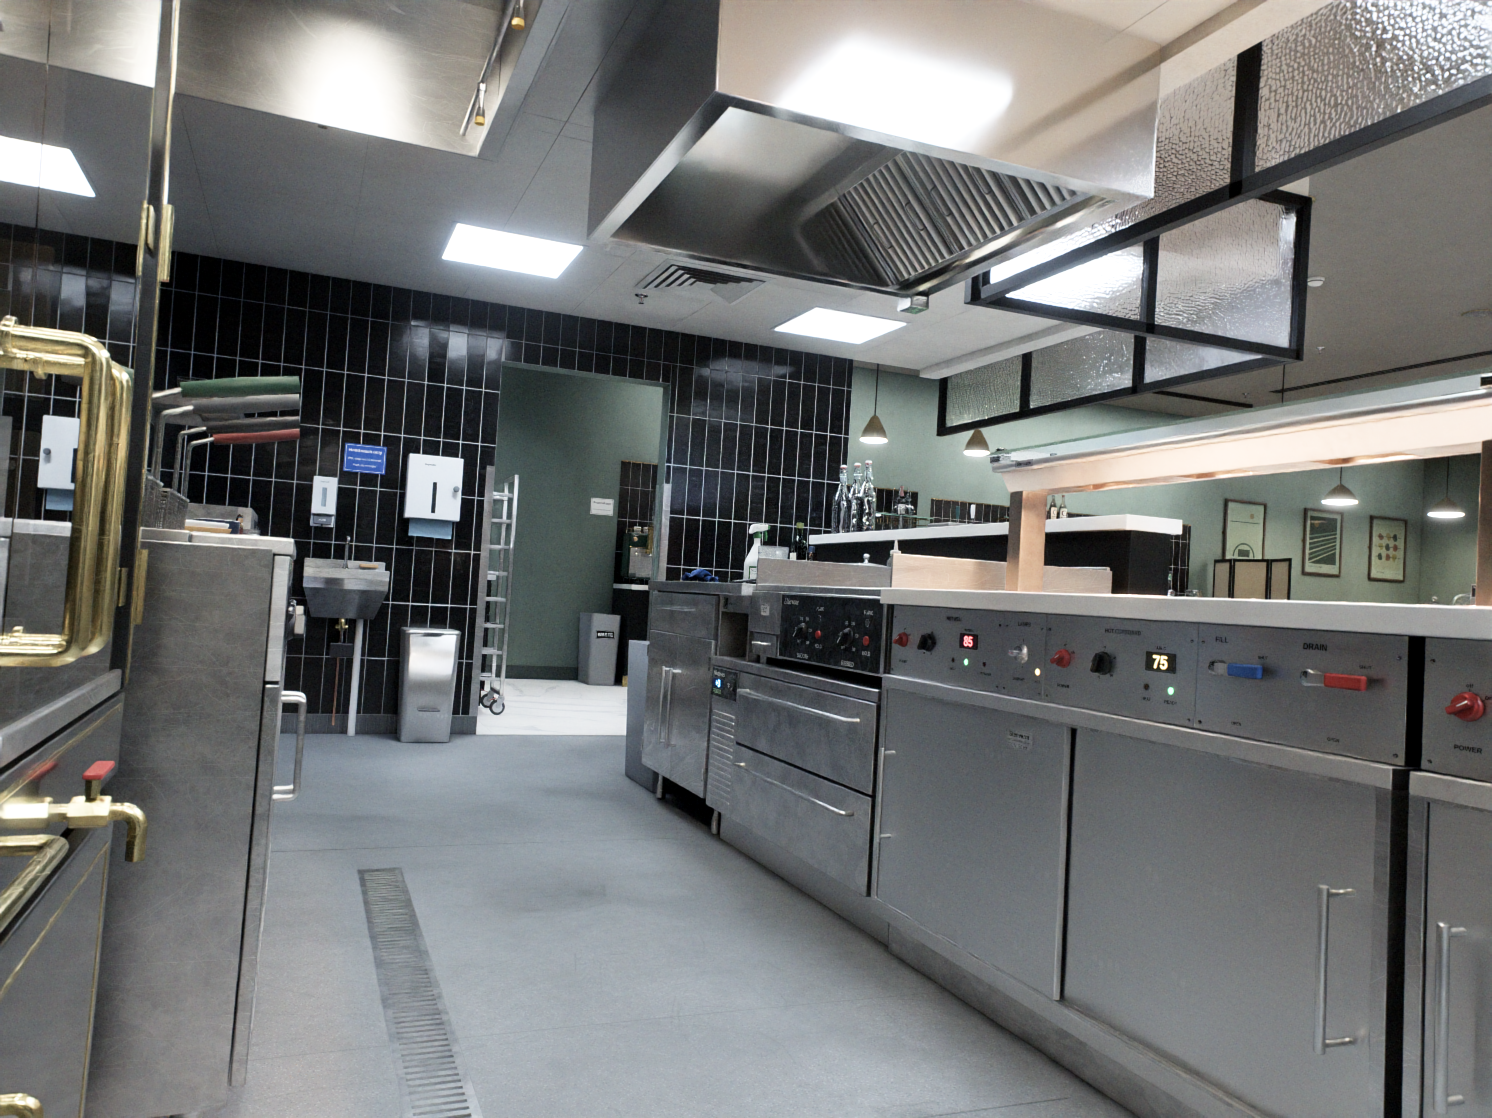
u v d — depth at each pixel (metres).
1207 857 1.754
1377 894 1.458
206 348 5.549
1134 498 12.289
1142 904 1.877
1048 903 2.071
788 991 2.381
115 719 1.249
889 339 6.366
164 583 1.453
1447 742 1.408
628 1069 1.951
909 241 3.791
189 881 1.461
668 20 2.859
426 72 2.901
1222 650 1.749
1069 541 3.252
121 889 1.432
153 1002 1.445
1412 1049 1.404
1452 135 5.245
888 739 2.660
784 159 3.851
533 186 4.276
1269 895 1.642
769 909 2.992
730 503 6.618
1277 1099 1.610
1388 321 8.359
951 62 2.710
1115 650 1.974
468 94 2.942
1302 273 4.641
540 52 2.350
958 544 3.799
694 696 3.975
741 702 3.553
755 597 3.545
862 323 6.023
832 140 3.670
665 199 3.682
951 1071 2.029
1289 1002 1.601
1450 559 13.640
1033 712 2.143
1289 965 1.604
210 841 1.471
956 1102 1.905
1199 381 5.134
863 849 2.744
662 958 2.543
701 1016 2.212
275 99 2.762
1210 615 1.733
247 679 1.489
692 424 6.530
